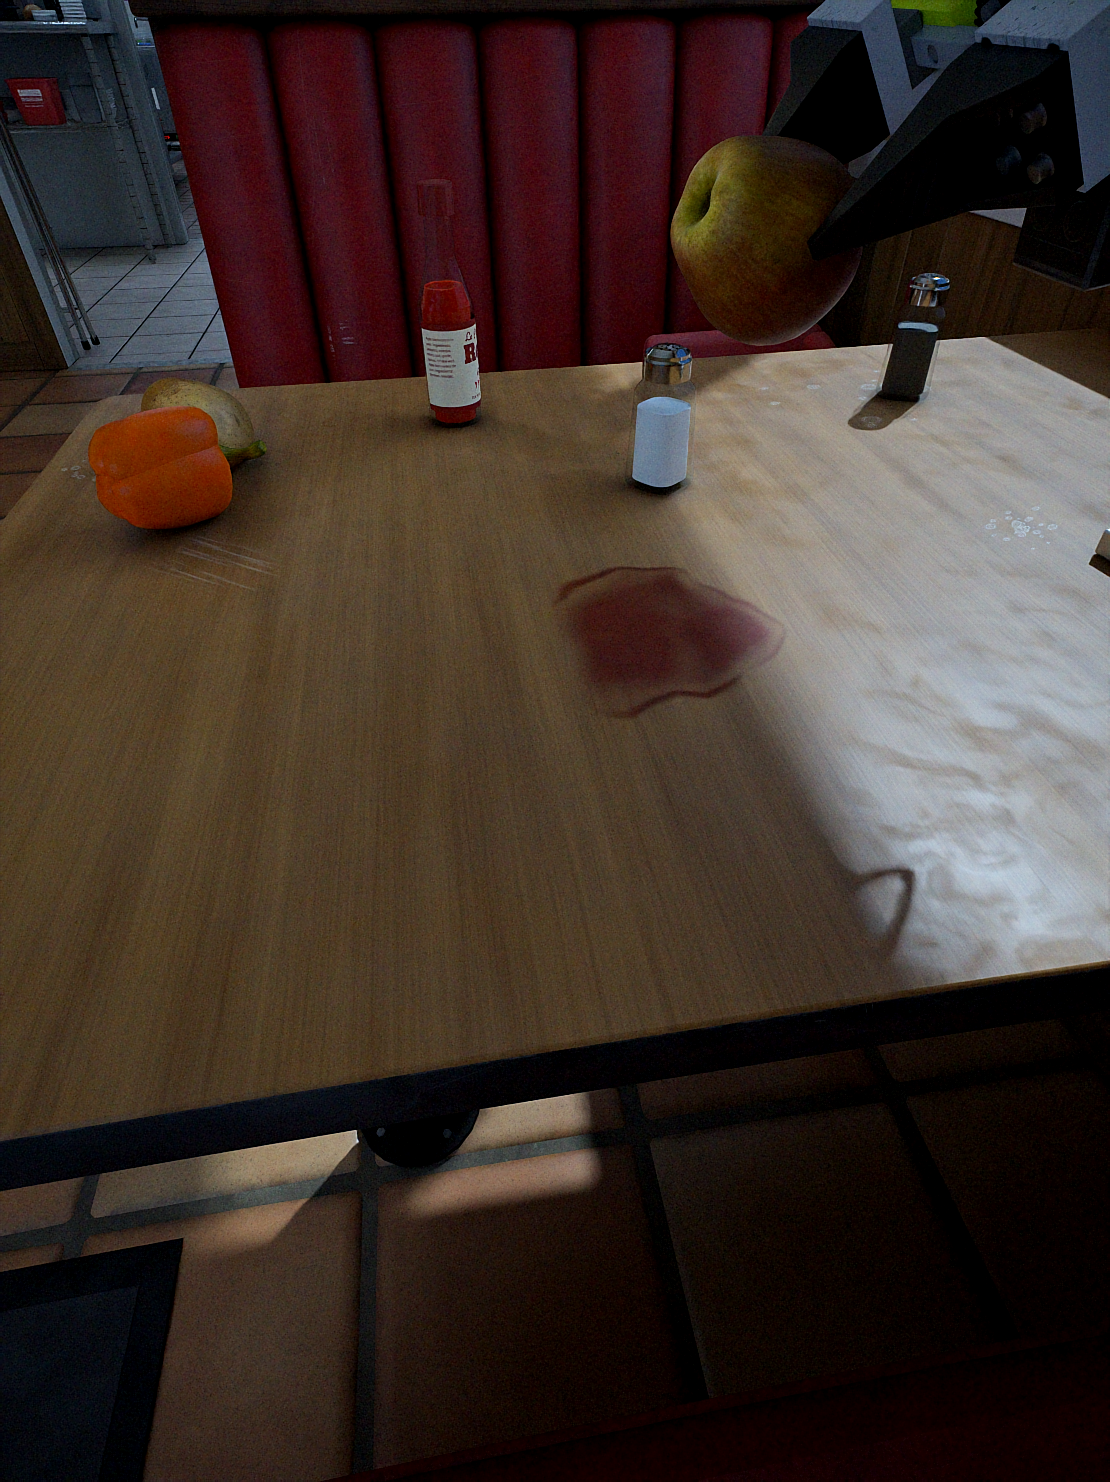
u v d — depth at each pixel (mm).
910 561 512
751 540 537
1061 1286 860
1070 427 672
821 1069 1038
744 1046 284
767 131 298
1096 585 486
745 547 530
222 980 293
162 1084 264
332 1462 765
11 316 3166
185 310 3979
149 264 4780
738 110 1178
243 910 316
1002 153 238
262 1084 263
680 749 382
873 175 245
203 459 534
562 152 1174
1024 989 289
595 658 438
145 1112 258
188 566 523
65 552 540
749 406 727
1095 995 299
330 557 529
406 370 1307
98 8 4358
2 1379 813
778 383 771
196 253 5007
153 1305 855
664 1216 917
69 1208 935
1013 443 650
